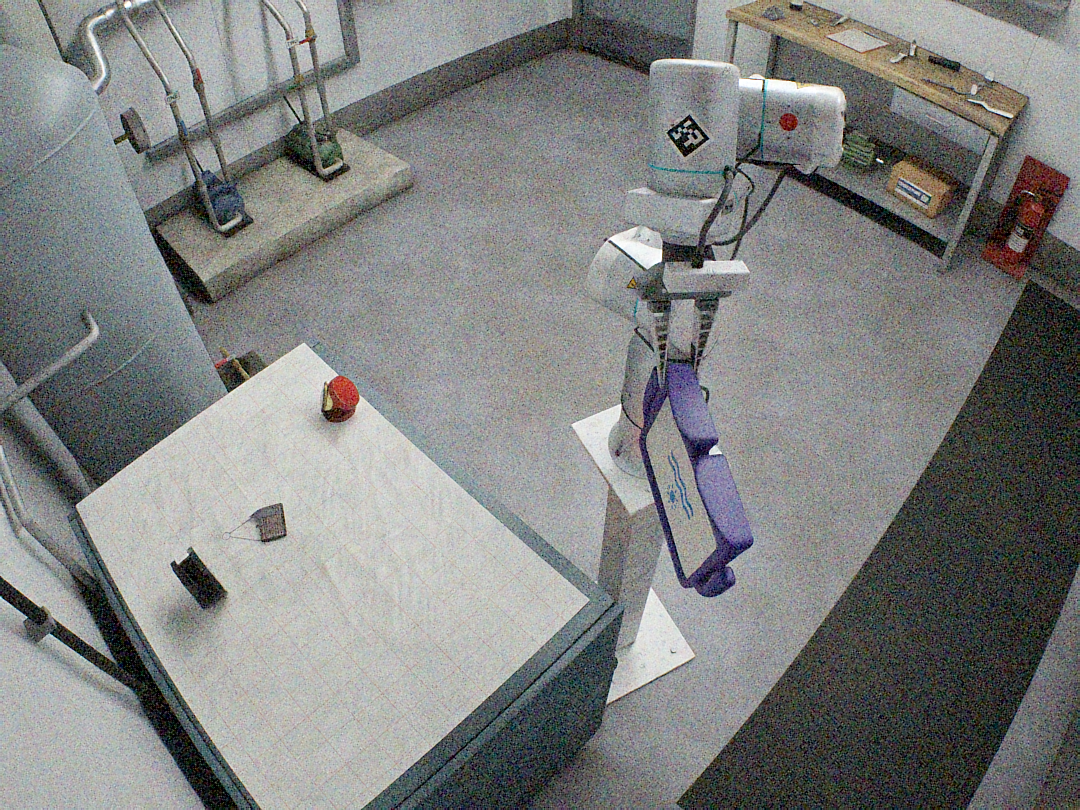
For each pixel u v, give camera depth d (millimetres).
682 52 4249
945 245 3325
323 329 2970
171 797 843
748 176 1064
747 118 743
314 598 1135
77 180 1170
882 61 2830
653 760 1851
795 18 3133
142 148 1399
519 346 2878
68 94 1105
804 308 3005
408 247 3311
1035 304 3042
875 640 2039
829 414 2626
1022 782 1687
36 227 1127
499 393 2722
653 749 1872
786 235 3341
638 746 1879
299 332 2963
